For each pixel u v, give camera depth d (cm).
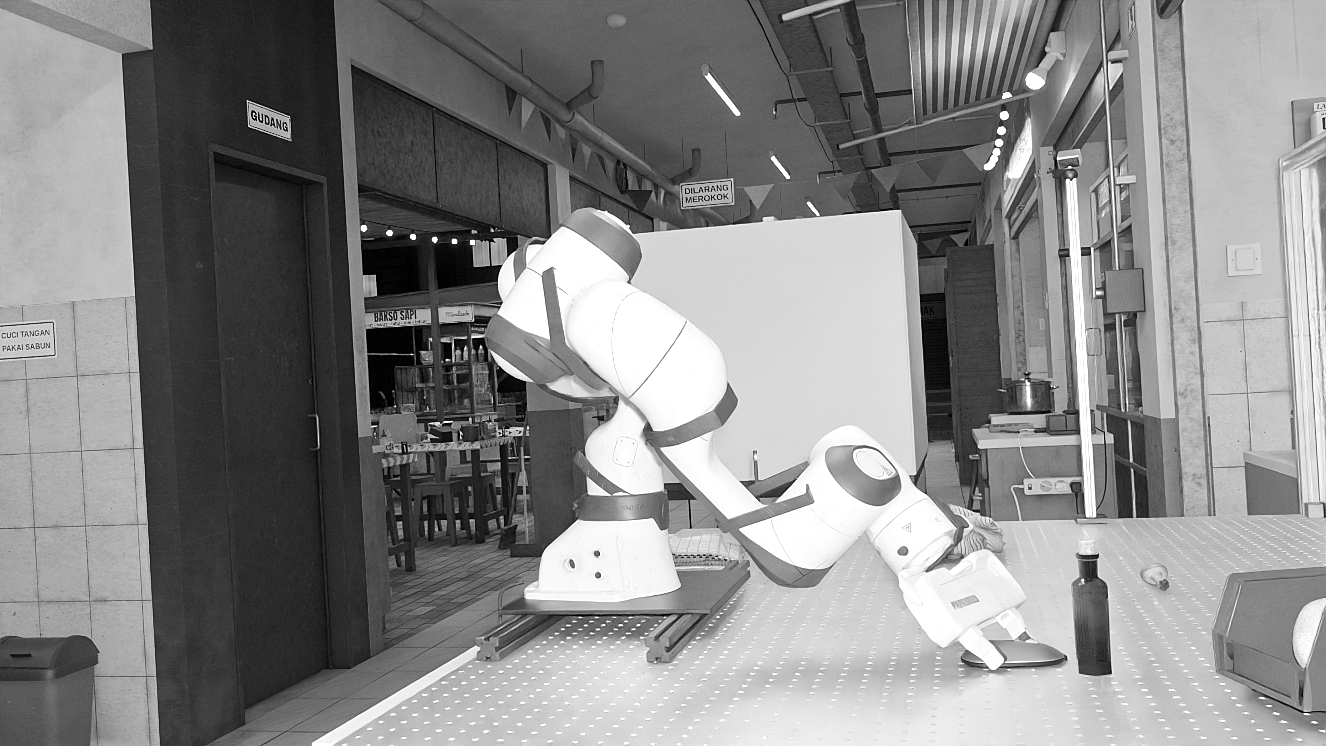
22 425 395.0
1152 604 155.2
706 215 1150.7
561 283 131.7
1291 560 180.5
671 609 152.1
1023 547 207.2
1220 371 320.5
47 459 392.8
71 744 371.9
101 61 387.6
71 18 348.1
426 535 916.7
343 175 504.4
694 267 383.6
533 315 131.5
